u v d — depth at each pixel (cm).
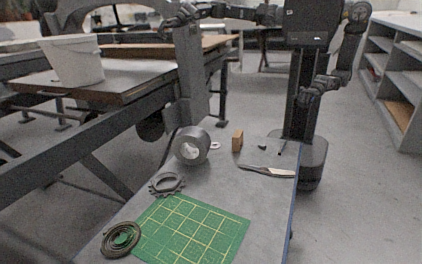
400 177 156.1
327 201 141.5
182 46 132.1
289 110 152.8
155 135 146.3
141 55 186.2
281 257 50.7
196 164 82.7
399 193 143.4
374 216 129.4
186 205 65.9
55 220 142.2
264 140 95.6
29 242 17.2
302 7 105.1
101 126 98.0
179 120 154.5
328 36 105.6
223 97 236.4
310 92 84.6
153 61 170.2
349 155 182.2
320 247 115.1
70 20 174.4
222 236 56.1
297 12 107.1
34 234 133.9
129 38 155.3
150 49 179.6
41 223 140.8
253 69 457.2
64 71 111.9
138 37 150.6
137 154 203.7
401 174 158.7
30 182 75.1
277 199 66.0
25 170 73.2
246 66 484.7
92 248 55.8
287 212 61.6
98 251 55.0
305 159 141.7
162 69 143.6
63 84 118.3
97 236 58.8
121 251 53.7
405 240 115.4
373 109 255.6
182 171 80.5
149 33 145.5
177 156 82.6
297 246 116.4
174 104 145.6
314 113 145.2
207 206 65.1
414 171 160.6
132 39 154.7
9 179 69.5
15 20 627.1
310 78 135.8
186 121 155.6
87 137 92.4
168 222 61.0
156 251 53.7
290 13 108.7
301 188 146.2
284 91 328.2
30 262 15.3
